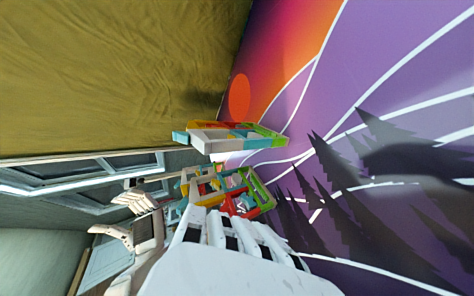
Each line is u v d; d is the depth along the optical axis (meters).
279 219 0.314
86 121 0.494
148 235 0.343
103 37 0.338
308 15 0.228
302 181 0.251
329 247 0.222
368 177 0.172
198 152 1.911
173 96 0.498
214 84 0.505
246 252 0.073
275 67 0.292
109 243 3.092
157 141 0.679
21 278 2.090
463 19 0.131
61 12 0.302
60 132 0.503
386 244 0.169
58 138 0.526
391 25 0.156
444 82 0.134
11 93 0.394
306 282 0.056
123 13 0.316
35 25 0.317
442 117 0.135
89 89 0.413
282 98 0.280
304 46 0.233
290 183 0.276
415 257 0.156
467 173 0.130
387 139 0.157
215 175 0.343
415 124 0.144
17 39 0.324
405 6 0.151
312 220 0.241
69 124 0.488
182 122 0.629
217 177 0.346
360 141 0.175
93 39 0.340
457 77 0.131
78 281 2.802
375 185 0.168
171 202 3.703
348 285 0.209
